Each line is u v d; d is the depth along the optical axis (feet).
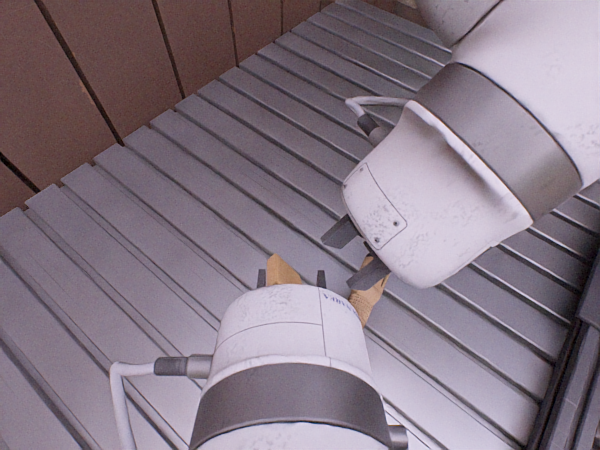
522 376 1.106
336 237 0.613
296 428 0.334
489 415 1.045
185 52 1.788
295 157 1.607
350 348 0.485
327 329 0.493
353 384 0.396
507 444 1.009
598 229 1.415
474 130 0.397
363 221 0.513
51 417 0.997
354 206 0.530
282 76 1.853
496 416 1.044
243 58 2.160
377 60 1.962
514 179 0.395
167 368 0.506
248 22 2.026
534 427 1.022
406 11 3.568
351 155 1.579
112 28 1.437
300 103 1.746
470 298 1.237
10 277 1.209
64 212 1.355
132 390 1.075
